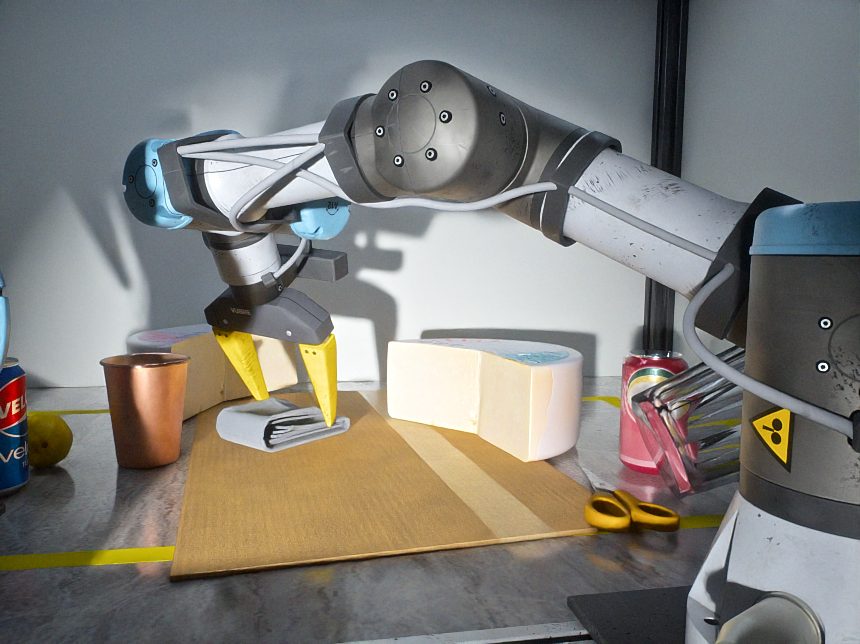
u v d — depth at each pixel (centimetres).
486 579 46.7
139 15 107.1
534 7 118.9
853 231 25.0
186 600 43.3
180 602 43.1
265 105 111.9
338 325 117.6
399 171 39.1
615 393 111.9
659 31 122.3
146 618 41.1
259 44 110.9
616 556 50.6
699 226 40.1
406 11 114.8
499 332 123.3
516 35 118.8
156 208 47.5
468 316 121.9
